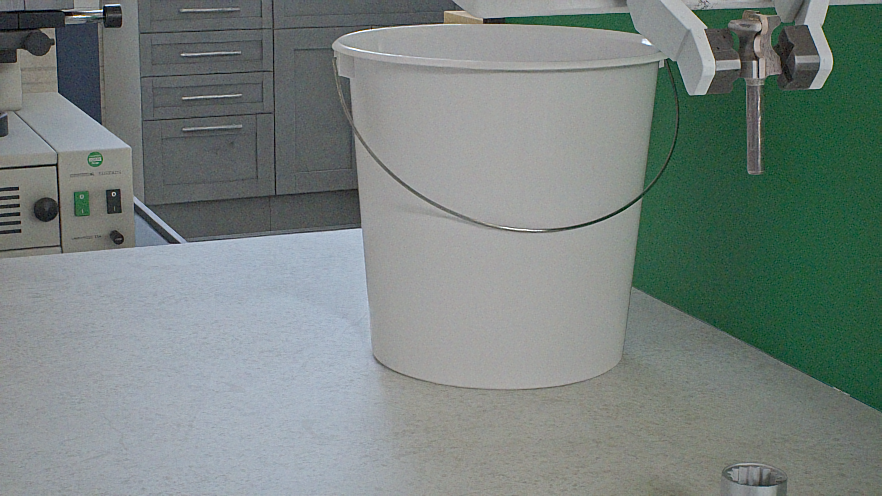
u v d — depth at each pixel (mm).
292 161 5329
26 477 1057
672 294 1481
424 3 5398
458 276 1217
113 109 5488
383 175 1233
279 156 5306
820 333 1268
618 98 1200
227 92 5189
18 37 2178
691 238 1441
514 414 1190
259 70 5208
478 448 1120
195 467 1079
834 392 1246
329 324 1414
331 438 1136
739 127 1352
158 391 1232
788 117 1284
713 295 1414
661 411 1199
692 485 1057
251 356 1321
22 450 1105
